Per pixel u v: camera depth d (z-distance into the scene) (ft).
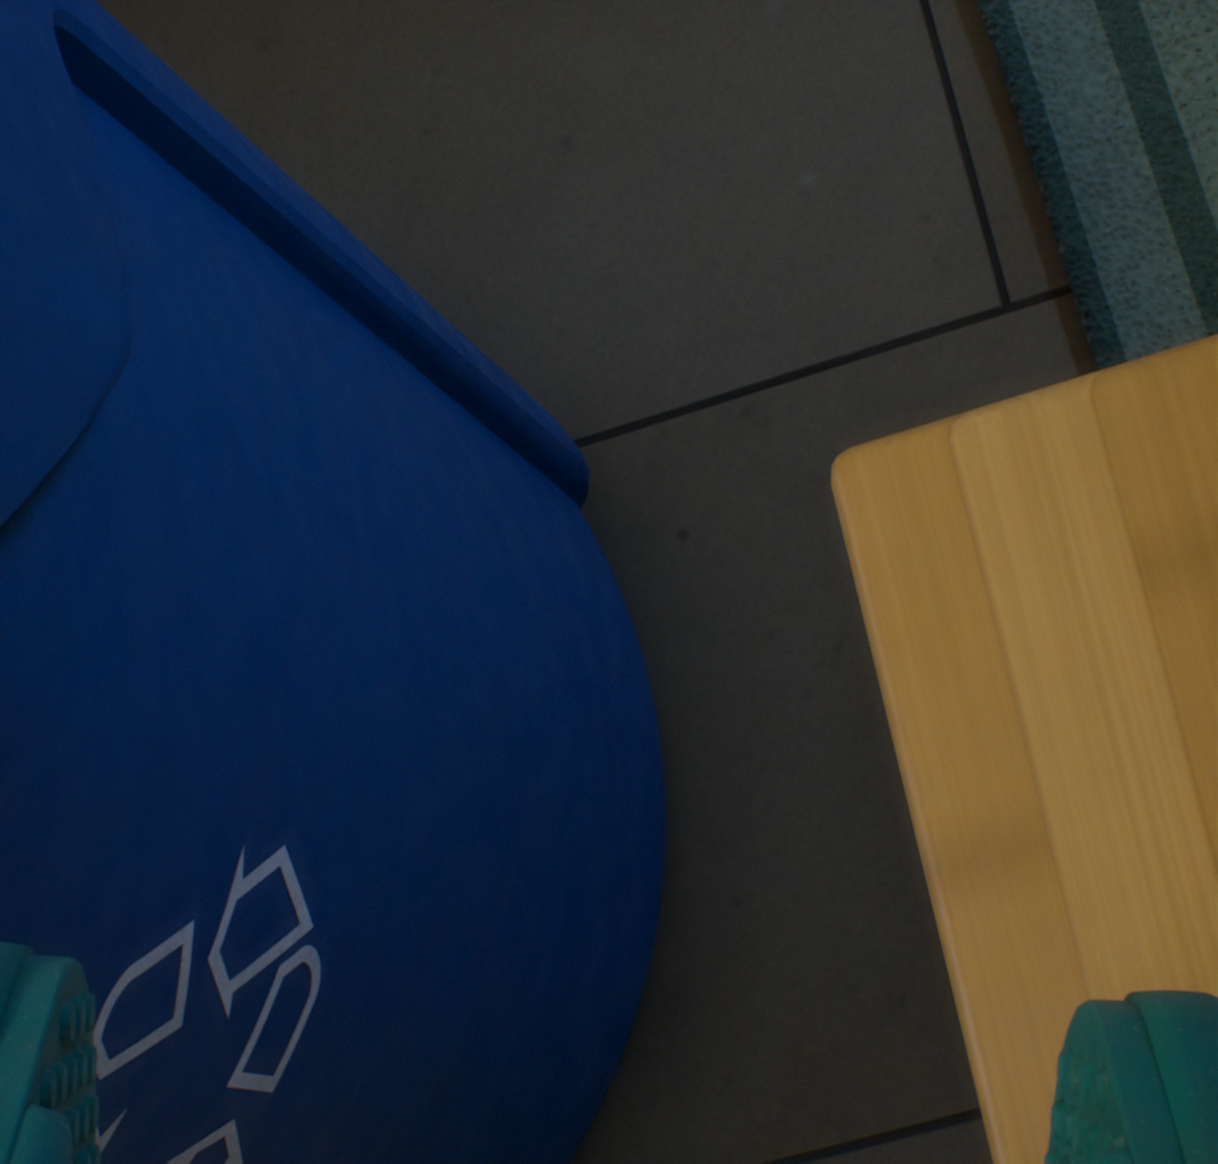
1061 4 4.157
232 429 2.812
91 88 2.816
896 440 1.338
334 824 2.990
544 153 4.380
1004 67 4.161
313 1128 3.167
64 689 2.453
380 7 4.515
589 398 4.277
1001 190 4.155
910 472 1.331
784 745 4.082
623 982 3.912
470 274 4.375
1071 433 1.312
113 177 2.745
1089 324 4.047
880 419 4.138
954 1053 3.923
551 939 3.629
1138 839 1.266
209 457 2.742
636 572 4.199
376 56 4.499
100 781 2.530
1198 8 4.101
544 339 4.317
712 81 4.322
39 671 2.412
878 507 1.332
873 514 1.332
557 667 3.666
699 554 4.176
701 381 4.230
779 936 4.028
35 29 2.536
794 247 4.230
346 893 3.044
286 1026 2.999
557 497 4.032
